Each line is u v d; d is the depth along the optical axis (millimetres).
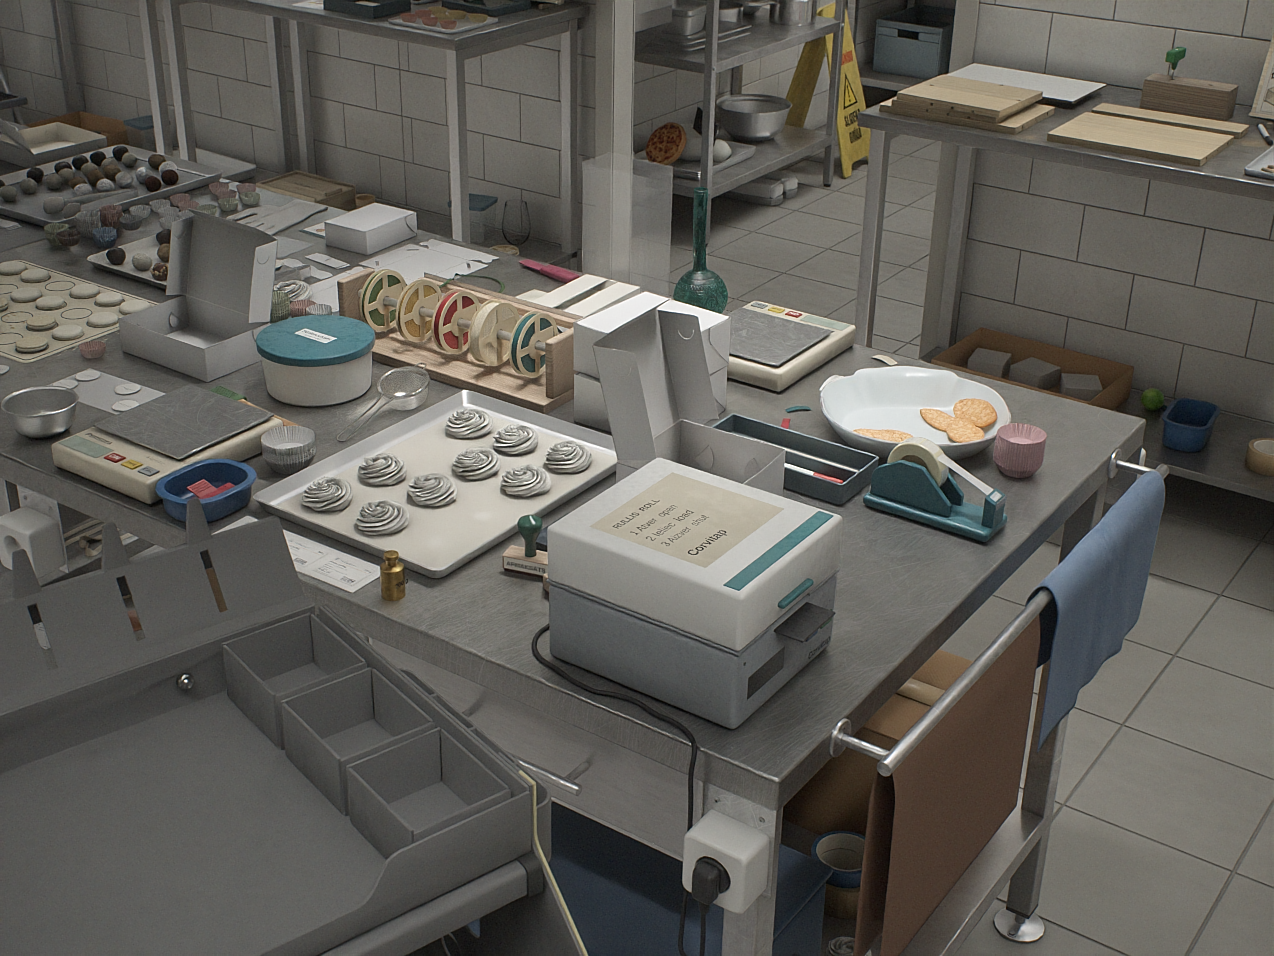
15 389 2291
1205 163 3388
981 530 1942
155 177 3082
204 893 1282
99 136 3315
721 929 1928
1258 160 3386
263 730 1464
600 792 1730
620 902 1966
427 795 1388
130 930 1245
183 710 1497
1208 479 3772
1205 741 3125
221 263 2433
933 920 2327
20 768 1418
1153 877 2778
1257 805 2957
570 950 1337
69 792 1390
